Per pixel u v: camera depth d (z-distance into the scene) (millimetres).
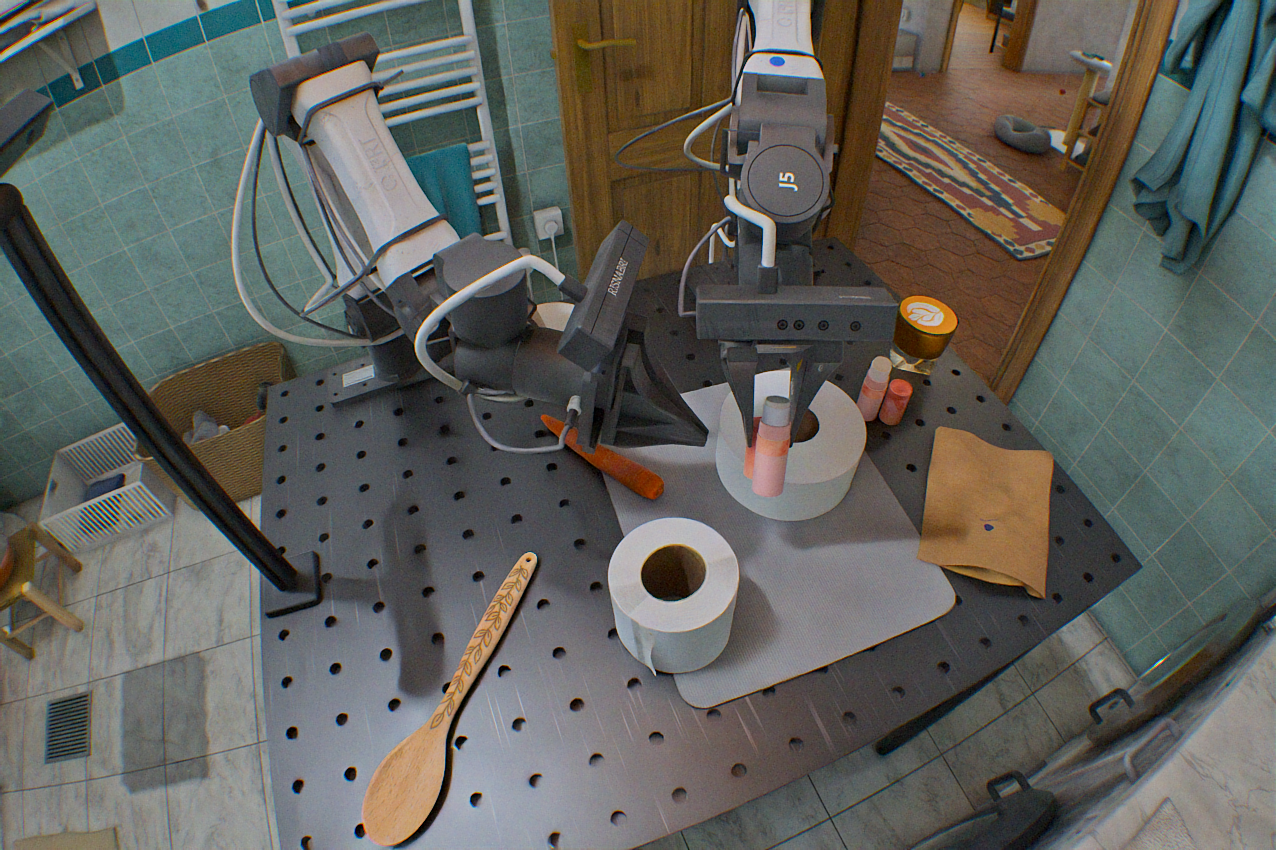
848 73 1731
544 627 541
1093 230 1104
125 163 1210
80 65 982
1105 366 1192
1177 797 386
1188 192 773
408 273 460
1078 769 801
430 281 475
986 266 2426
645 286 868
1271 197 704
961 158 3150
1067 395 1324
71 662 1311
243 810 1119
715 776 451
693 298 847
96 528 1532
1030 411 1458
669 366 758
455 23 1356
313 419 716
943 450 652
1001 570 538
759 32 460
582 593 563
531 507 627
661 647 461
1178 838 358
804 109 424
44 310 274
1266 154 684
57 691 1245
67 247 1261
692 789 445
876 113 1866
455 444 685
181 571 1536
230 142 1319
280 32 1189
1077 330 1241
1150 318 1043
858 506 612
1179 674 731
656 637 447
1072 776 809
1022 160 3206
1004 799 766
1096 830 385
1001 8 4583
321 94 410
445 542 601
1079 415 1303
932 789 1155
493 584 570
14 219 231
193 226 1420
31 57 890
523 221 1862
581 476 652
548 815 432
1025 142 3235
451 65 1433
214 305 1608
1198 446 999
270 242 1562
